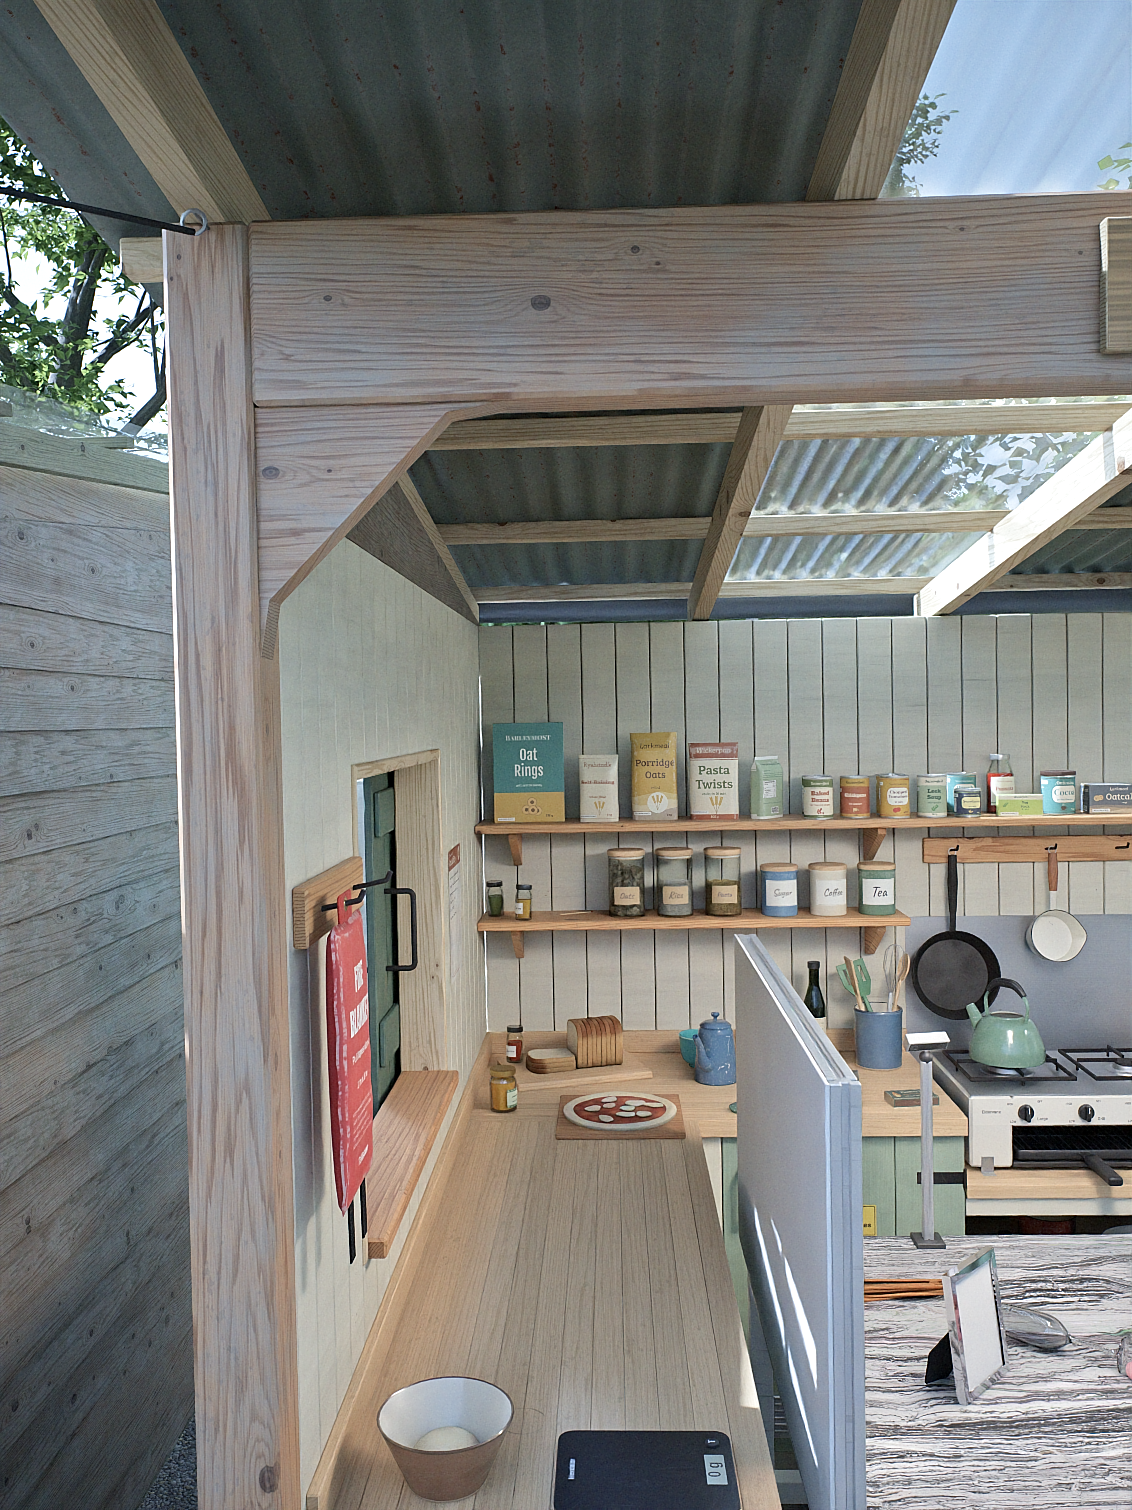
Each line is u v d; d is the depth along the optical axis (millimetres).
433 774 2626
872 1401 2025
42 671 2545
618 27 1236
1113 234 1230
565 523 2956
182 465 1291
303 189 1526
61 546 2629
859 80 1128
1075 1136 3125
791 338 1263
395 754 2111
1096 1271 2475
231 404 1287
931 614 3485
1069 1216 3341
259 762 1301
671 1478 1512
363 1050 1493
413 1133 2242
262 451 1300
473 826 3280
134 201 1526
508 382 1276
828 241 1259
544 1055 3269
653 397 1288
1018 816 3252
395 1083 2552
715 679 3465
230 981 1305
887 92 1085
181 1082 3296
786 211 1260
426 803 2629
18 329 15901
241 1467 1320
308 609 1516
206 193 1232
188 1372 3301
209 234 1283
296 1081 1419
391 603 2098
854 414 2240
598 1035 3265
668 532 2947
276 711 1362
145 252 1588
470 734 3248
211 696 1297
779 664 3457
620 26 1233
